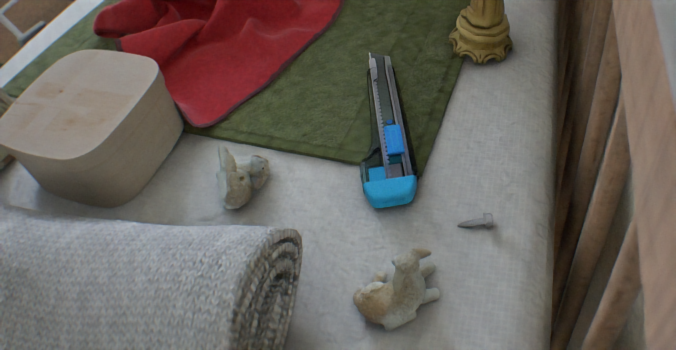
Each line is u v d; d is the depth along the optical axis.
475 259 0.341
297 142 0.417
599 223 0.314
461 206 0.372
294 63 0.491
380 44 0.509
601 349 0.267
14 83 0.486
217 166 0.406
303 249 0.349
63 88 0.383
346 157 0.404
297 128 0.428
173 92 0.464
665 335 0.132
